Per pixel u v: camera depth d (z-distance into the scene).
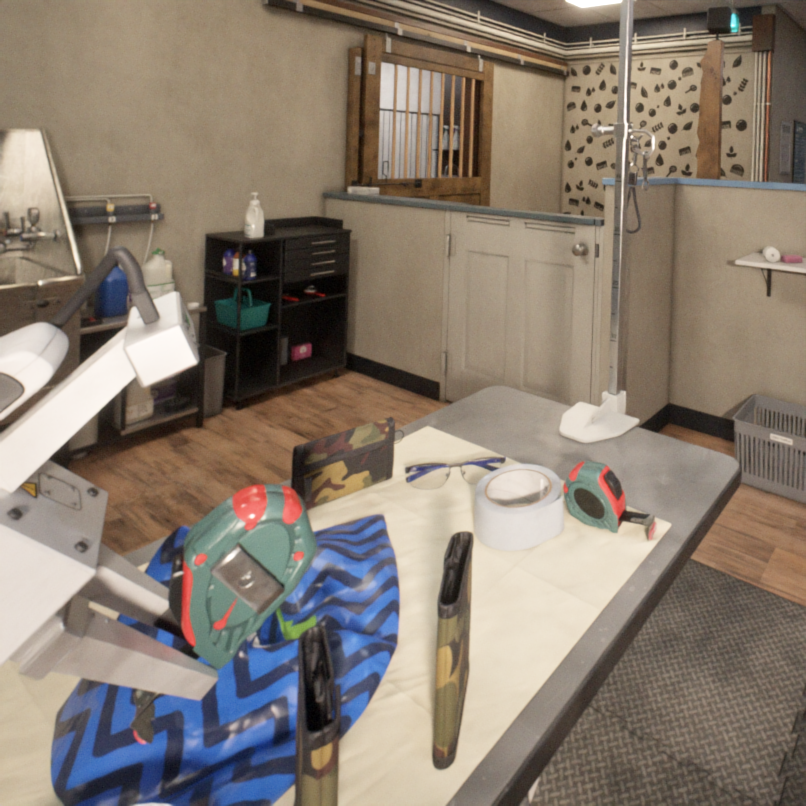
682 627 1.631
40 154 2.342
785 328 2.629
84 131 2.647
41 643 0.266
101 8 2.687
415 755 0.444
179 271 2.988
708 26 2.857
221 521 0.337
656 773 1.241
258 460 2.445
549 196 5.680
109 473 2.314
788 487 2.286
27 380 0.270
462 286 3.013
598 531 0.717
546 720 0.476
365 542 0.663
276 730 0.455
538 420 1.015
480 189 4.748
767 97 4.715
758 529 2.093
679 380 2.900
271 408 2.935
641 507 0.771
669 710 1.384
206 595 0.327
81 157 2.641
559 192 5.821
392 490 0.789
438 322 3.103
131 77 2.791
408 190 4.125
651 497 0.795
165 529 1.989
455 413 1.031
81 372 0.298
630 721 1.354
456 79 6.630
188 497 2.173
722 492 0.815
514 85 5.187
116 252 0.301
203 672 0.319
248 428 2.720
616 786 1.213
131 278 0.305
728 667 1.507
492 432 0.965
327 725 0.340
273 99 3.371
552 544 0.690
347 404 3.010
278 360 3.042
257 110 3.296
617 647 0.559
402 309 3.256
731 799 1.195
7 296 1.975
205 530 0.336
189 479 2.290
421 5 4.272
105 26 2.701
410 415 2.908
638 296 2.613
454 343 3.038
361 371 3.432
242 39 3.217
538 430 0.978
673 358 2.919
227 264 3.032
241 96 3.221
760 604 1.725
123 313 2.543
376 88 3.873
